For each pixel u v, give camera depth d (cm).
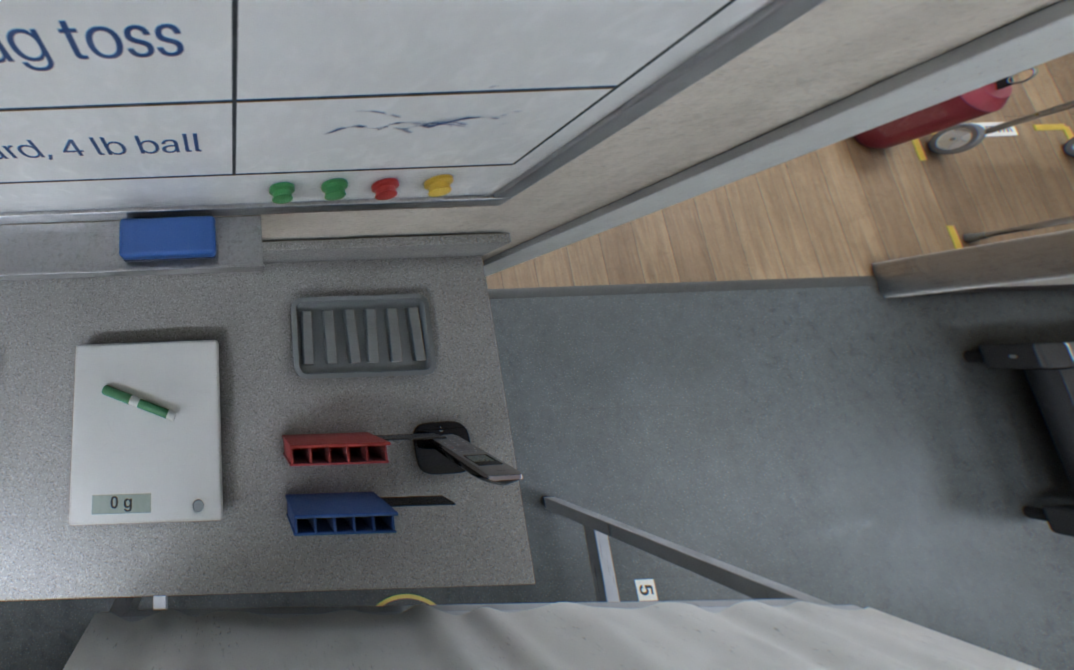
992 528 144.6
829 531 145.0
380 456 62.4
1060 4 26.4
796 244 165.9
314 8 22.5
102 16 22.5
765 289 162.4
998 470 148.3
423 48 25.6
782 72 32.4
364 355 71.9
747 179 171.8
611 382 156.0
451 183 43.6
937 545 143.8
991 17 27.7
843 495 147.3
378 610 79.3
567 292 162.8
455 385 71.0
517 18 23.6
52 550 66.6
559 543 145.3
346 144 36.2
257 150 36.6
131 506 64.0
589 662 61.4
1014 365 144.0
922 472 148.5
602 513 147.0
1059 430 137.7
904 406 153.1
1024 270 132.2
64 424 70.5
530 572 65.2
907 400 153.5
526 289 163.3
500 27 24.2
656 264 165.0
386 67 27.1
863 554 143.5
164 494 64.4
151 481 64.8
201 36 24.1
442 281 74.7
